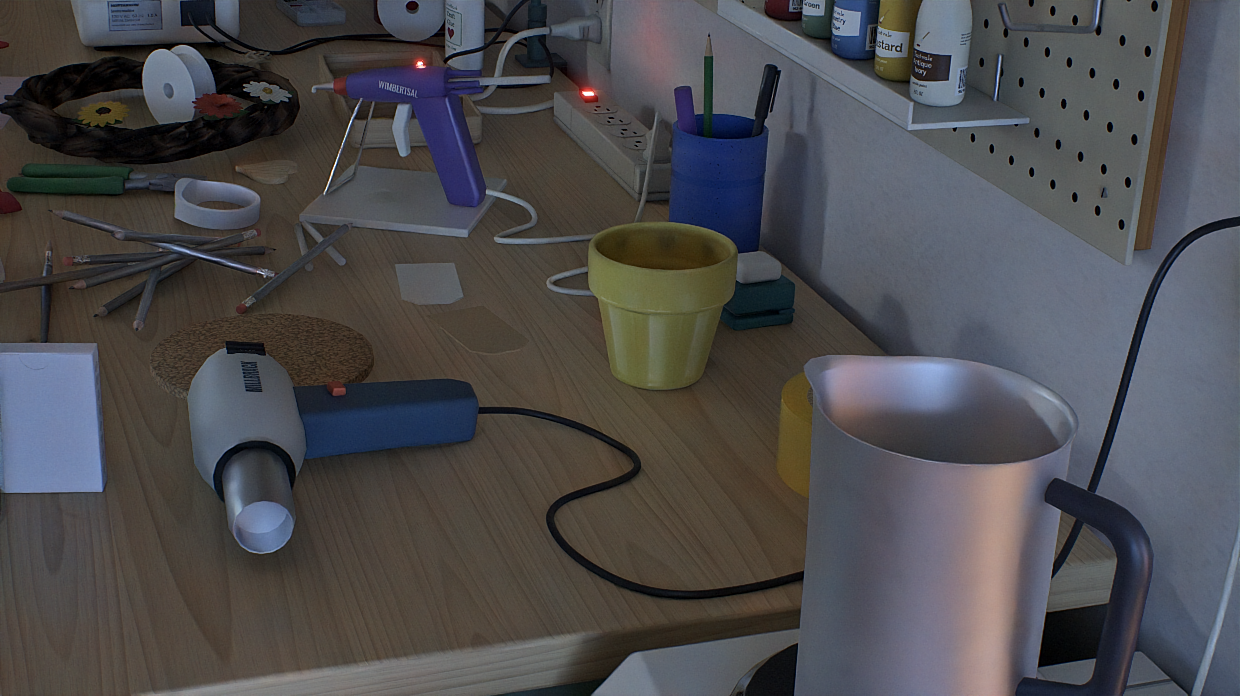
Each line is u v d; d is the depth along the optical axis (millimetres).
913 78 1158
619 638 997
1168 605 1088
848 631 807
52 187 1622
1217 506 1034
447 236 1567
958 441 870
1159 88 1032
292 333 1336
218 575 1030
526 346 1352
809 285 1545
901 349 1392
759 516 1121
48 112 1738
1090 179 1085
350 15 2318
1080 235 1100
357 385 1176
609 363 1329
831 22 1306
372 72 1598
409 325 1380
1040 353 1202
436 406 1172
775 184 1595
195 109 1801
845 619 807
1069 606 1092
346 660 955
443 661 967
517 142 1832
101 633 969
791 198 1565
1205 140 1016
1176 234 1049
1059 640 1209
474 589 1027
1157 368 1078
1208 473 1039
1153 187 1057
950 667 795
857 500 784
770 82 1502
